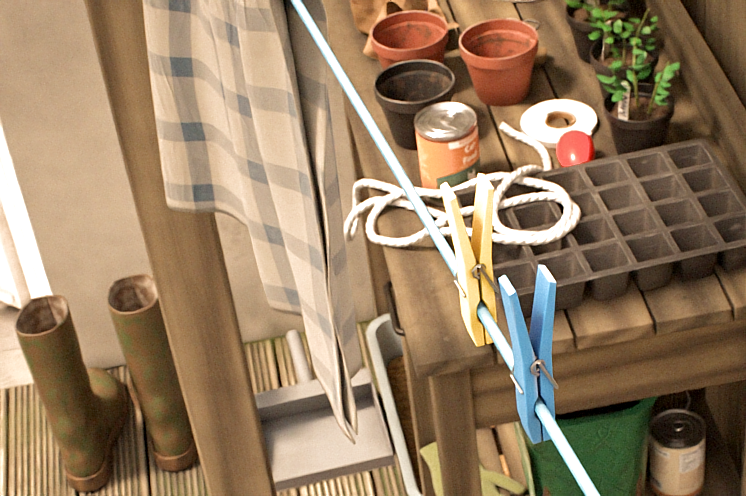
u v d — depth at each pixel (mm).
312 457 2982
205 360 1776
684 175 2078
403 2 2378
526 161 2205
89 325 3136
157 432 2931
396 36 2355
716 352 2036
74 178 2914
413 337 1972
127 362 2832
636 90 2157
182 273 1695
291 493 2927
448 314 1996
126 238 3018
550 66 2366
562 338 1948
